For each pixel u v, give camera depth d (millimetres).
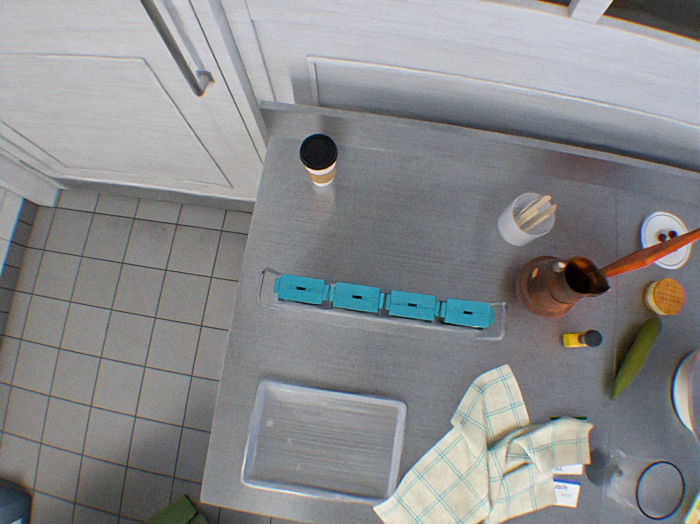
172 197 1637
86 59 783
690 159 868
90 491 1457
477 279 733
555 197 768
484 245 747
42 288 1629
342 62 763
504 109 837
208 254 1664
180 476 1477
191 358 1574
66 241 1674
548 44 625
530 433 657
